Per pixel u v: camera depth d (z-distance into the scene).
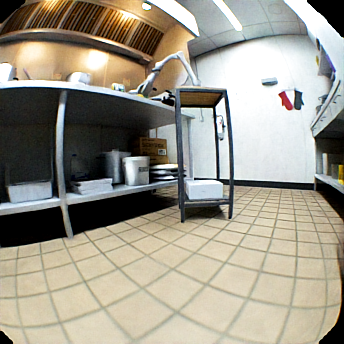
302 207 0.962
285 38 1.171
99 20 0.997
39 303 0.233
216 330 0.225
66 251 0.594
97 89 0.768
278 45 1.338
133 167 1.136
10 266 0.329
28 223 0.839
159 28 1.476
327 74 0.821
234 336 0.190
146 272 0.507
